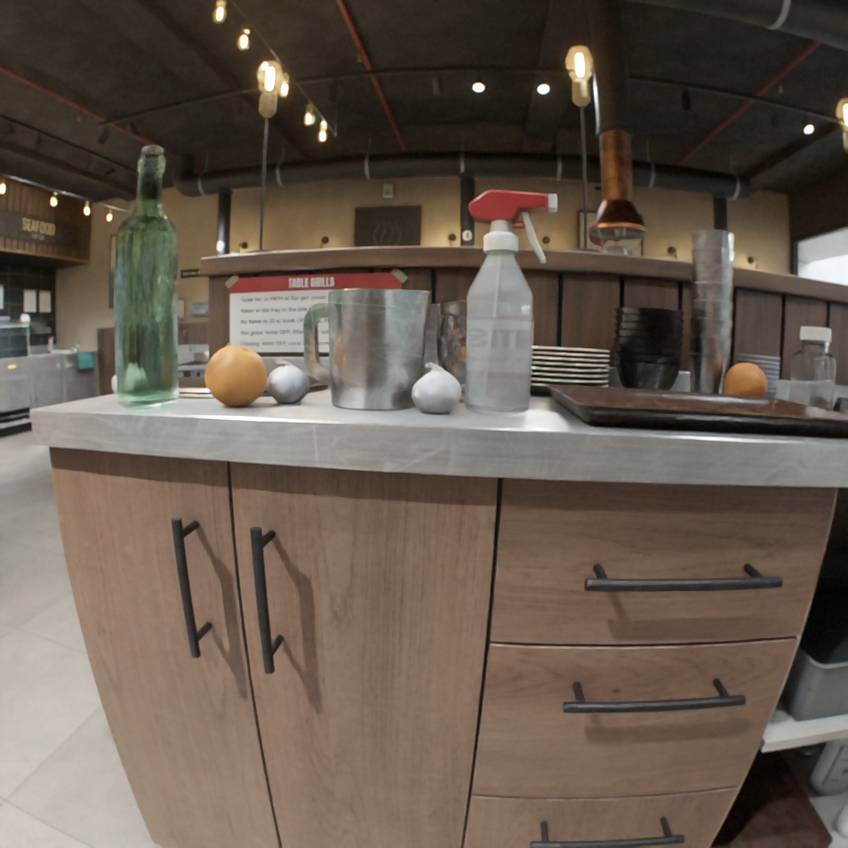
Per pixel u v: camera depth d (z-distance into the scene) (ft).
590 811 1.700
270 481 1.631
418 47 9.188
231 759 1.916
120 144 13.231
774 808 2.115
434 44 9.043
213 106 11.605
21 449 13.496
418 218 17.137
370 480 1.578
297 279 3.092
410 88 11.183
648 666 1.550
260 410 1.693
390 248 2.945
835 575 2.529
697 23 6.857
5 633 4.465
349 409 1.746
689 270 2.689
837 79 7.048
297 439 1.521
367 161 13.990
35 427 1.690
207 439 1.569
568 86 9.964
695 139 12.177
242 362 1.686
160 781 2.047
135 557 1.785
